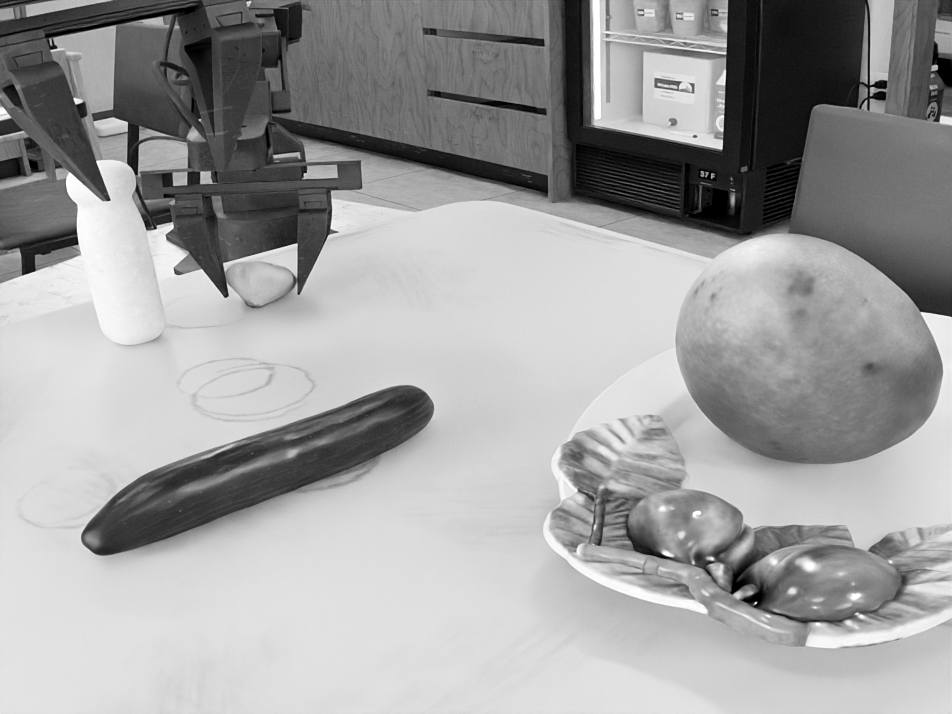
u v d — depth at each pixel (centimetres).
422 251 85.2
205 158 62.6
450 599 44.0
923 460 50.7
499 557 46.6
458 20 319.6
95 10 40.3
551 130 310.7
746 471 50.7
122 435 58.3
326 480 53.3
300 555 47.3
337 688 39.0
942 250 92.6
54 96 39.8
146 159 407.3
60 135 41.0
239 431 58.4
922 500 47.4
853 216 98.2
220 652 41.1
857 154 96.1
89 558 47.3
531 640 41.3
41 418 60.6
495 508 50.3
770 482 49.7
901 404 45.1
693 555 41.1
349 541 48.2
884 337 43.9
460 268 81.2
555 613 42.8
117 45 213.6
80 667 40.1
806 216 101.7
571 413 58.9
